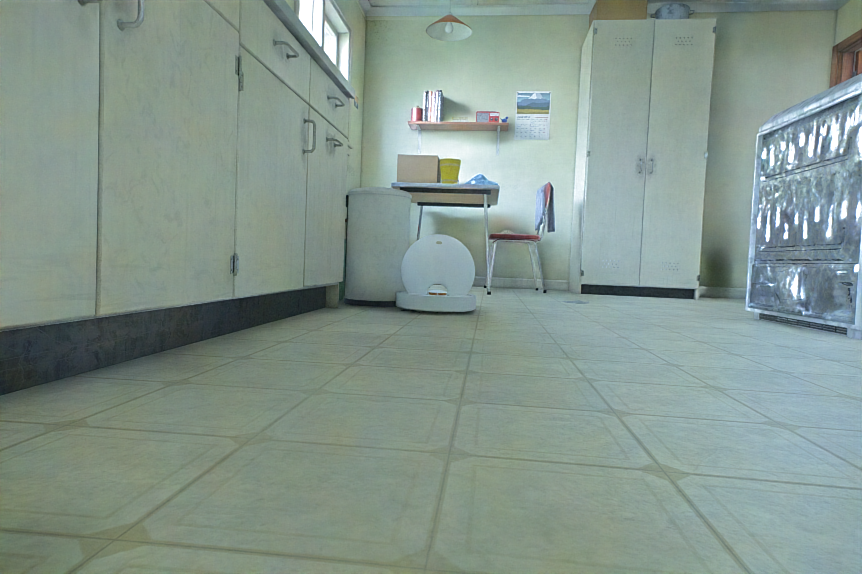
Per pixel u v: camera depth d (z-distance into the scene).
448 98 4.857
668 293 4.243
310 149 1.799
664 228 4.164
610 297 3.990
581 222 4.278
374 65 4.919
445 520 0.454
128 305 0.928
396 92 4.906
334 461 0.574
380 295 2.429
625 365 1.215
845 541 0.453
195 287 1.134
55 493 0.479
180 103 1.053
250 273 1.390
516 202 4.821
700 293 4.665
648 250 4.182
